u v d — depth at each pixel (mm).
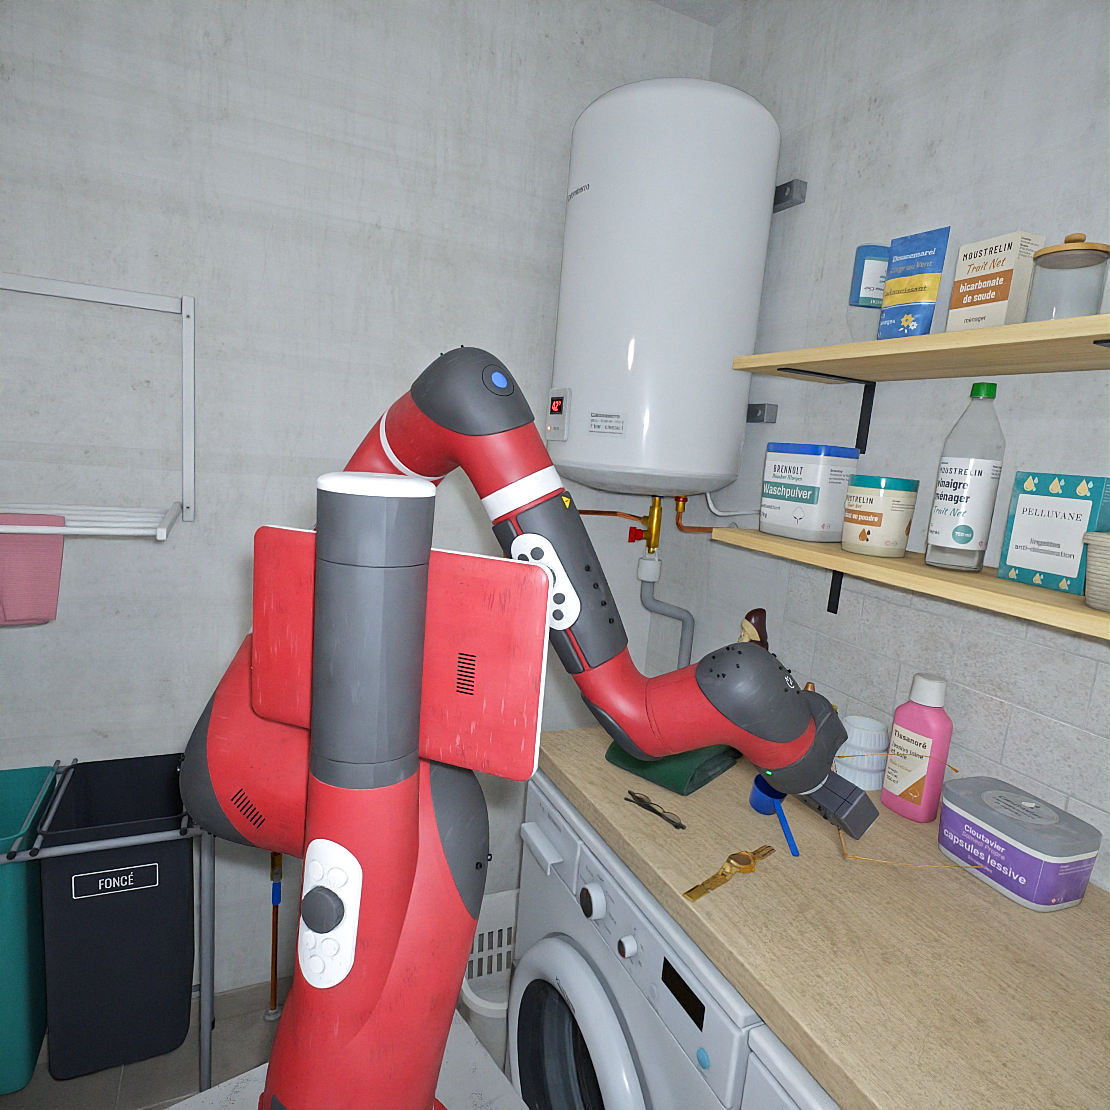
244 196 1410
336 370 1541
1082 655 985
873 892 901
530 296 1694
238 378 1464
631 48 1686
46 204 1283
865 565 1027
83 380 1354
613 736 760
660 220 1314
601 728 1353
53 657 1417
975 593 876
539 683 498
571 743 1274
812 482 1227
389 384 1594
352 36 1438
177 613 1497
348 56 1441
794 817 1076
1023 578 956
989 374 1100
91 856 1223
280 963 1737
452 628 509
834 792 754
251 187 1412
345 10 1424
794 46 1513
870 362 1082
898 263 1130
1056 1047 677
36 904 1274
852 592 1348
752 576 1621
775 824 1050
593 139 1367
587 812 1083
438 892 544
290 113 1417
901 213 1268
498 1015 1481
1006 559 979
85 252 1319
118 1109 1452
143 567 1455
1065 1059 664
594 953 1053
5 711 1399
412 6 1474
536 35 1589
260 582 565
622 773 1173
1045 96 1045
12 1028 1218
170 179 1354
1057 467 1026
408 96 1502
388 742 495
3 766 1415
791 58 1521
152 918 1284
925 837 1050
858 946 797
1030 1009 723
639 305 1344
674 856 944
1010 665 1074
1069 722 998
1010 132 1091
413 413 757
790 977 739
